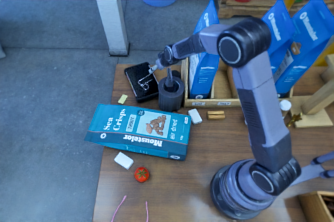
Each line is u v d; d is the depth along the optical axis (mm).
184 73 1027
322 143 986
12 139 1730
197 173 910
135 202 851
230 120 1040
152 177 900
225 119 1042
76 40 2303
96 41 2299
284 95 1042
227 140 987
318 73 1194
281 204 853
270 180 530
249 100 467
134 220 819
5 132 1760
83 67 2116
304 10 832
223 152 958
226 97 1090
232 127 1021
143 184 885
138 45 2279
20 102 1905
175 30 2402
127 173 907
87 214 1463
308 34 795
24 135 1748
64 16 2500
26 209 1477
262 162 539
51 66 2117
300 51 816
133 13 2541
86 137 932
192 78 954
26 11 2533
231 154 954
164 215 829
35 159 1650
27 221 1442
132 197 860
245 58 408
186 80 997
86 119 1827
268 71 444
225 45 427
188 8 2600
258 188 604
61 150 1688
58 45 2263
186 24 2454
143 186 881
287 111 975
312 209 797
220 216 829
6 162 1637
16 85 1998
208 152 957
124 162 909
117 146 941
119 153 928
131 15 2522
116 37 2007
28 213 1465
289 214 836
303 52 804
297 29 842
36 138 1736
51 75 2061
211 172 913
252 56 415
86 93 1961
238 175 685
